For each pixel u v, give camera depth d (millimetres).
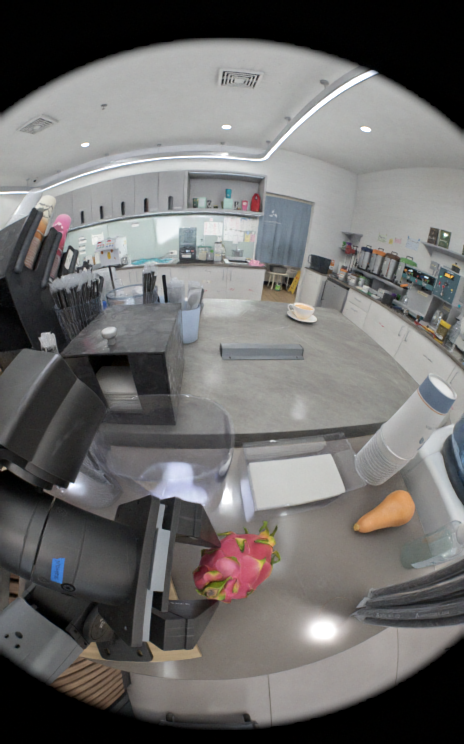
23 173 891
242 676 72
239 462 363
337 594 170
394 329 1524
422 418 215
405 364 1422
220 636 134
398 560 187
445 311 1150
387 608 96
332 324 909
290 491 296
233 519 281
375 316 1769
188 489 317
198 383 514
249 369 571
